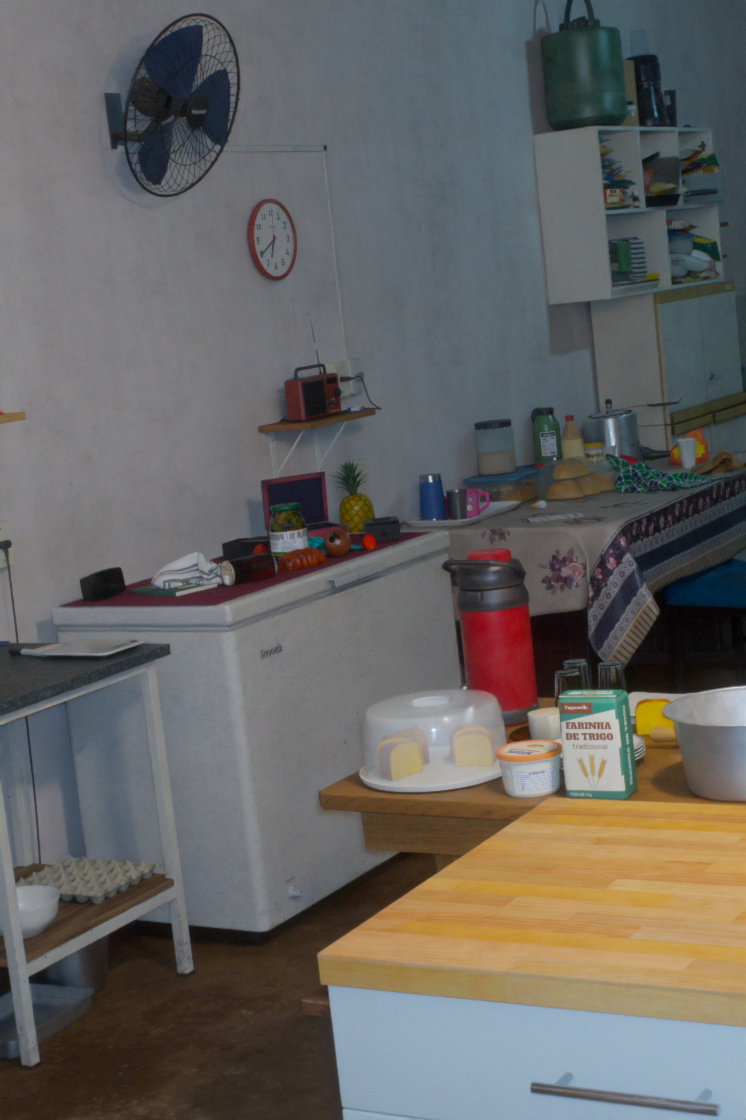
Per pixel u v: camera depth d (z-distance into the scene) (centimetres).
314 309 658.4
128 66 576.3
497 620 390.5
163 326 588.3
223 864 510.9
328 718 534.6
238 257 621.7
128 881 486.9
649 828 263.7
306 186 655.5
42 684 454.5
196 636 502.2
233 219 619.8
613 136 823.3
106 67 567.7
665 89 862.4
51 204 546.2
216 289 611.4
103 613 516.6
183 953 498.1
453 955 223.3
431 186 726.7
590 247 793.6
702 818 265.6
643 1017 210.7
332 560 553.0
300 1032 454.4
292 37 650.0
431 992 222.0
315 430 656.7
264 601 508.7
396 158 705.6
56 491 545.9
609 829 265.2
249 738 503.0
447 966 220.3
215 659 500.3
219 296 612.7
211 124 563.3
